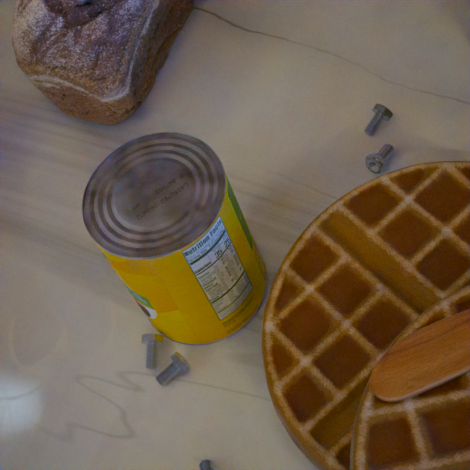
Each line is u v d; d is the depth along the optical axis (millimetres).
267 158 609
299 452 504
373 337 446
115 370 555
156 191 487
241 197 598
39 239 618
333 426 433
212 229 474
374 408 371
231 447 514
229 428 520
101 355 562
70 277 597
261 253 574
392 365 380
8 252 618
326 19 660
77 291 590
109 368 557
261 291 551
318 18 662
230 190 491
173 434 526
